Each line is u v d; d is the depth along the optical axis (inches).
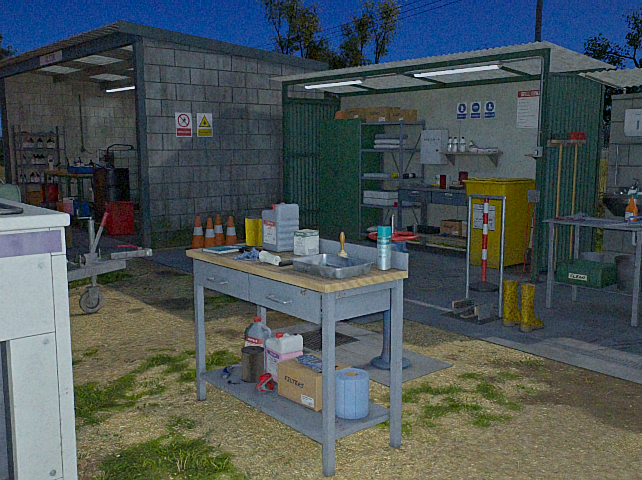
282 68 398.92
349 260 120.94
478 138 337.08
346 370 125.80
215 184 377.92
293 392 129.78
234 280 129.83
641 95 273.29
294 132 397.80
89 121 582.88
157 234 358.28
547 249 272.31
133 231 414.64
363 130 381.42
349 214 391.65
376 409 126.04
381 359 169.29
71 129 573.80
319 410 125.59
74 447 66.93
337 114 399.33
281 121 402.65
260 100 391.30
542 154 262.14
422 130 357.53
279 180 406.54
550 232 224.81
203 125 368.77
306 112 401.80
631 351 181.13
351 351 180.71
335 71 344.65
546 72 257.49
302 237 134.89
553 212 272.05
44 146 561.22
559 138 262.29
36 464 64.71
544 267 271.47
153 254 339.06
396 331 120.62
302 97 410.94
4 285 60.99
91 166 451.59
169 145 357.11
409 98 370.52
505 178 306.12
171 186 360.47
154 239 357.48
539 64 290.37
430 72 300.66
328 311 109.22
